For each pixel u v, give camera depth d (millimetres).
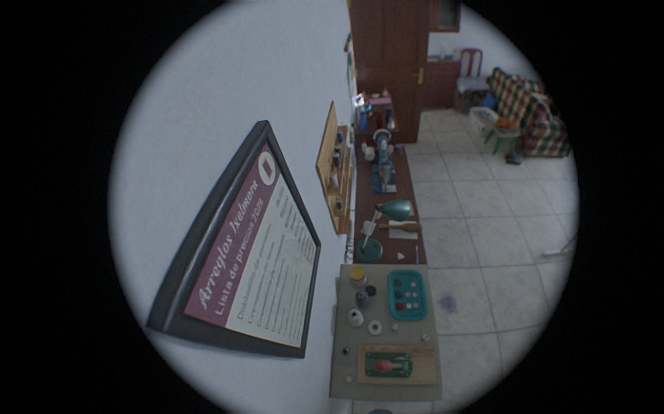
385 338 818
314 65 653
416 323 837
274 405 316
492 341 1403
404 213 1006
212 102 219
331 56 959
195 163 199
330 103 912
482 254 1866
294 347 391
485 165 2599
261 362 298
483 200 2254
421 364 722
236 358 241
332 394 710
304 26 544
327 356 723
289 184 399
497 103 3046
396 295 920
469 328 1499
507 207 2147
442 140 3044
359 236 1308
